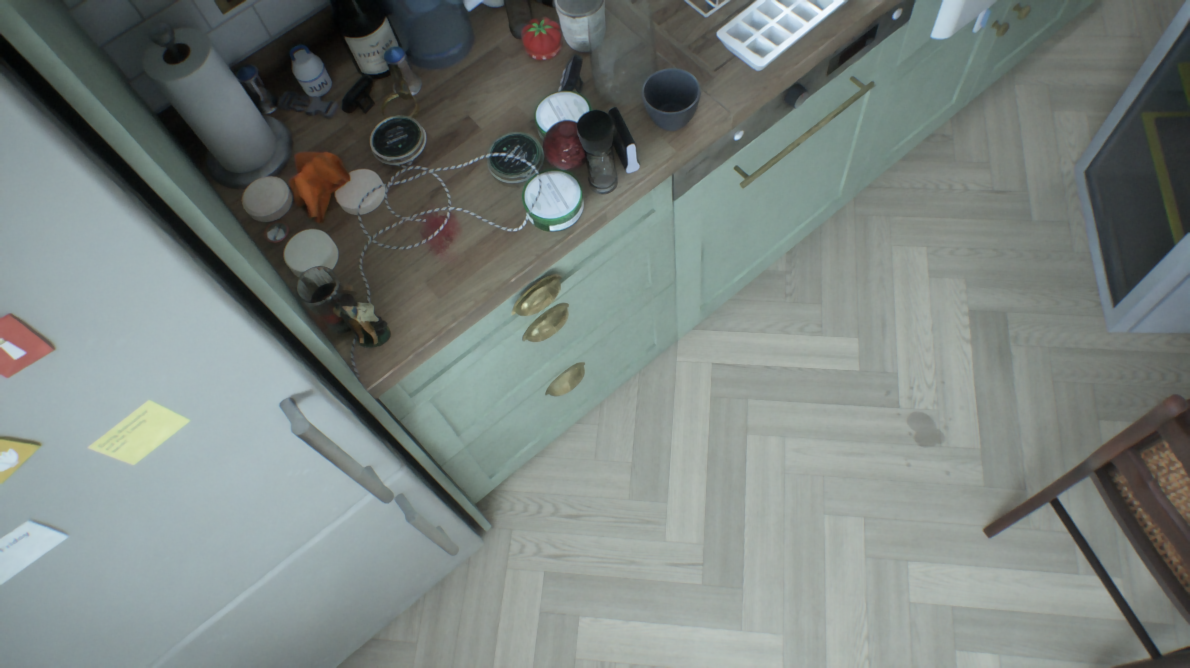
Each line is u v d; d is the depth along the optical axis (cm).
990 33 202.5
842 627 191.5
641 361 202.0
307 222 139.8
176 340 88.3
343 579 160.5
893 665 187.3
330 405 116.0
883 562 196.5
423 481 157.5
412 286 133.0
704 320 226.1
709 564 199.8
